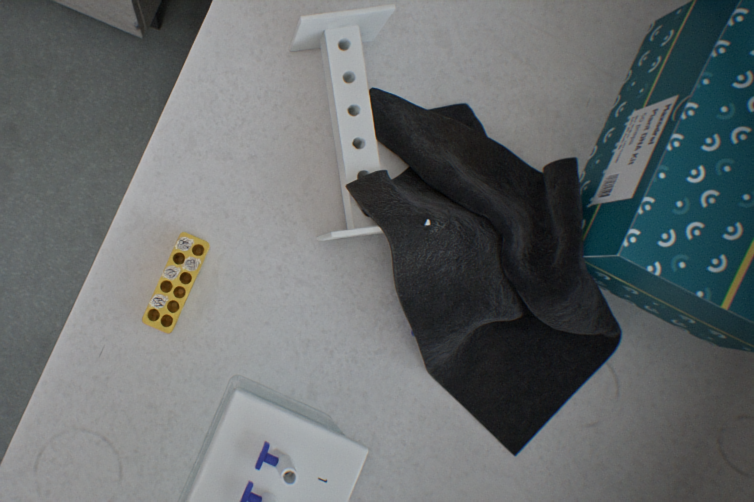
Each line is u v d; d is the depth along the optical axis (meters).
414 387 0.604
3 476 0.598
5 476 0.598
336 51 0.582
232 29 0.635
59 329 1.499
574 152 0.624
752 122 0.505
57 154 1.535
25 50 1.558
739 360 0.606
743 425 0.601
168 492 0.596
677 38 0.572
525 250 0.572
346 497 0.481
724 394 0.604
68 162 1.533
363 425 0.601
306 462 0.483
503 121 0.627
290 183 0.622
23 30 1.562
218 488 0.481
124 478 0.597
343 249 0.616
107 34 1.561
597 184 0.582
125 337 0.609
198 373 0.606
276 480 0.482
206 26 0.635
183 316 0.610
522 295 0.559
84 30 1.562
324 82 0.630
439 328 0.556
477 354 0.603
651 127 0.539
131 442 0.600
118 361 0.607
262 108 0.628
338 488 0.481
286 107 0.628
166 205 0.620
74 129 1.540
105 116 1.543
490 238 0.563
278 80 0.631
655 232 0.497
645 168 0.518
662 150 0.508
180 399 0.604
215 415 0.602
